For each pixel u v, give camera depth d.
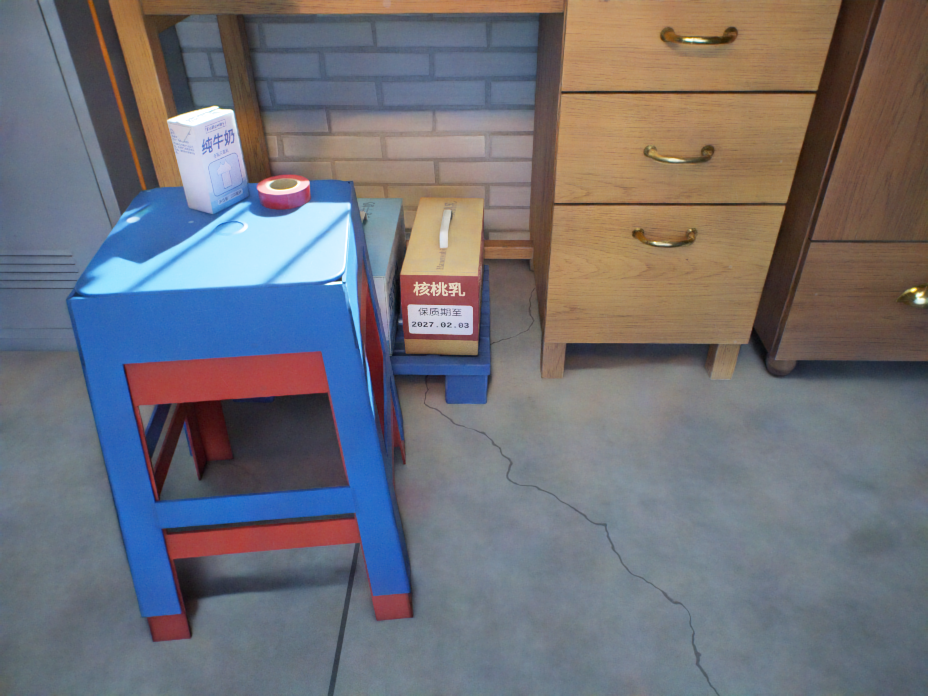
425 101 1.635
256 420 1.318
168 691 0.896
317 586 1.021
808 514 1.123
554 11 1.029
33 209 1.305
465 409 1.339
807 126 1.201
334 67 1.595
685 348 1.495
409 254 1.278
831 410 1.328
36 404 1.362
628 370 1.434
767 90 1.058
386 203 1.457
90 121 1.207
